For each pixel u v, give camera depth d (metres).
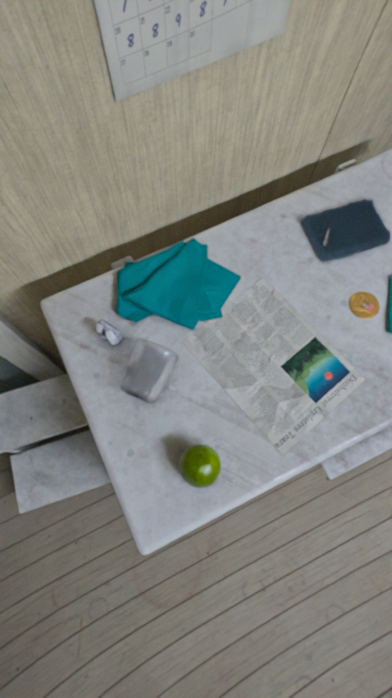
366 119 1.018
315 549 1.445
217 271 0.828
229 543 1.451
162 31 0.600
